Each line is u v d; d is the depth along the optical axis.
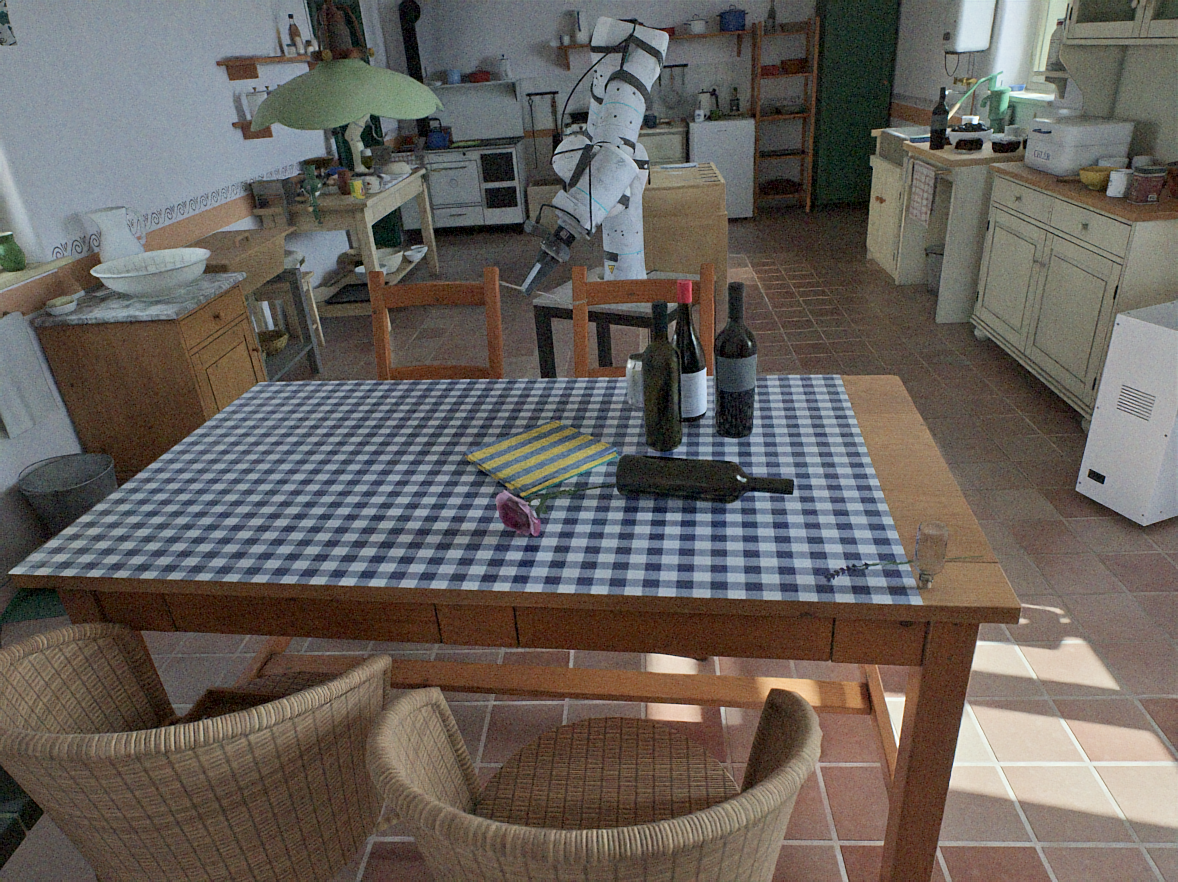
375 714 1.239
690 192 4.703
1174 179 2.774
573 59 7.077
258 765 1.028
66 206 3.116
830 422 1.615
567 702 2.019
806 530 1.274
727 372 1.514
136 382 2.984
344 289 5.166
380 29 6.999
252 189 4.601
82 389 3.013
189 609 1.379
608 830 0.760
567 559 1.252
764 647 1.227
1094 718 1.846
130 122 3.526
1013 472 2.858
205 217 4.096
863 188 6.975
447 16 6.985
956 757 1.778
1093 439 2.568
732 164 6.806
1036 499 2.690
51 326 2.901
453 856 0.834
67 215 3.120
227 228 4.309
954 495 1.336
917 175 4.348
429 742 1.143
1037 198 3.334
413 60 6.981
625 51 1.914
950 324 4.282
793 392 1.763
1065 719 1.850
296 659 1.958
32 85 2.966
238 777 1.018
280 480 1.569
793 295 4.962
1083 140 3.219
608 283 2.199
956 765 1.761
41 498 2.713
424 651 2.234
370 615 1.321
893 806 1.386
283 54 5.070
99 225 3.136
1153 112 3.262
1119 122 3.218
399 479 1.535
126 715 1.376
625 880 0.785
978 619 1.092
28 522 2.867
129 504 1.527
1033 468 2.873
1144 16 2.895
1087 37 3.268
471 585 1.210
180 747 0.939
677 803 1.222
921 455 1.467
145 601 1.386
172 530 1.426
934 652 1.171
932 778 1.285
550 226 7.289
